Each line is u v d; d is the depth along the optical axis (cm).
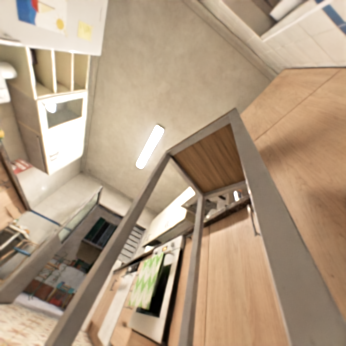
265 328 41.2
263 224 14.1
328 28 57.3
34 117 154.0
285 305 9.3
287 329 8.5
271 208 14.8
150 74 205.5
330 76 73.4
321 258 38.0
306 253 10.5
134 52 193.9
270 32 94.0
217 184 74.4
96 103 257.8
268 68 166.0
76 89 179.9
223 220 85.2
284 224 12.9
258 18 106.6
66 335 21.3
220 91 195.9
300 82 94.1
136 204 40.9
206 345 52.7
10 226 204.1
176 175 317.7
